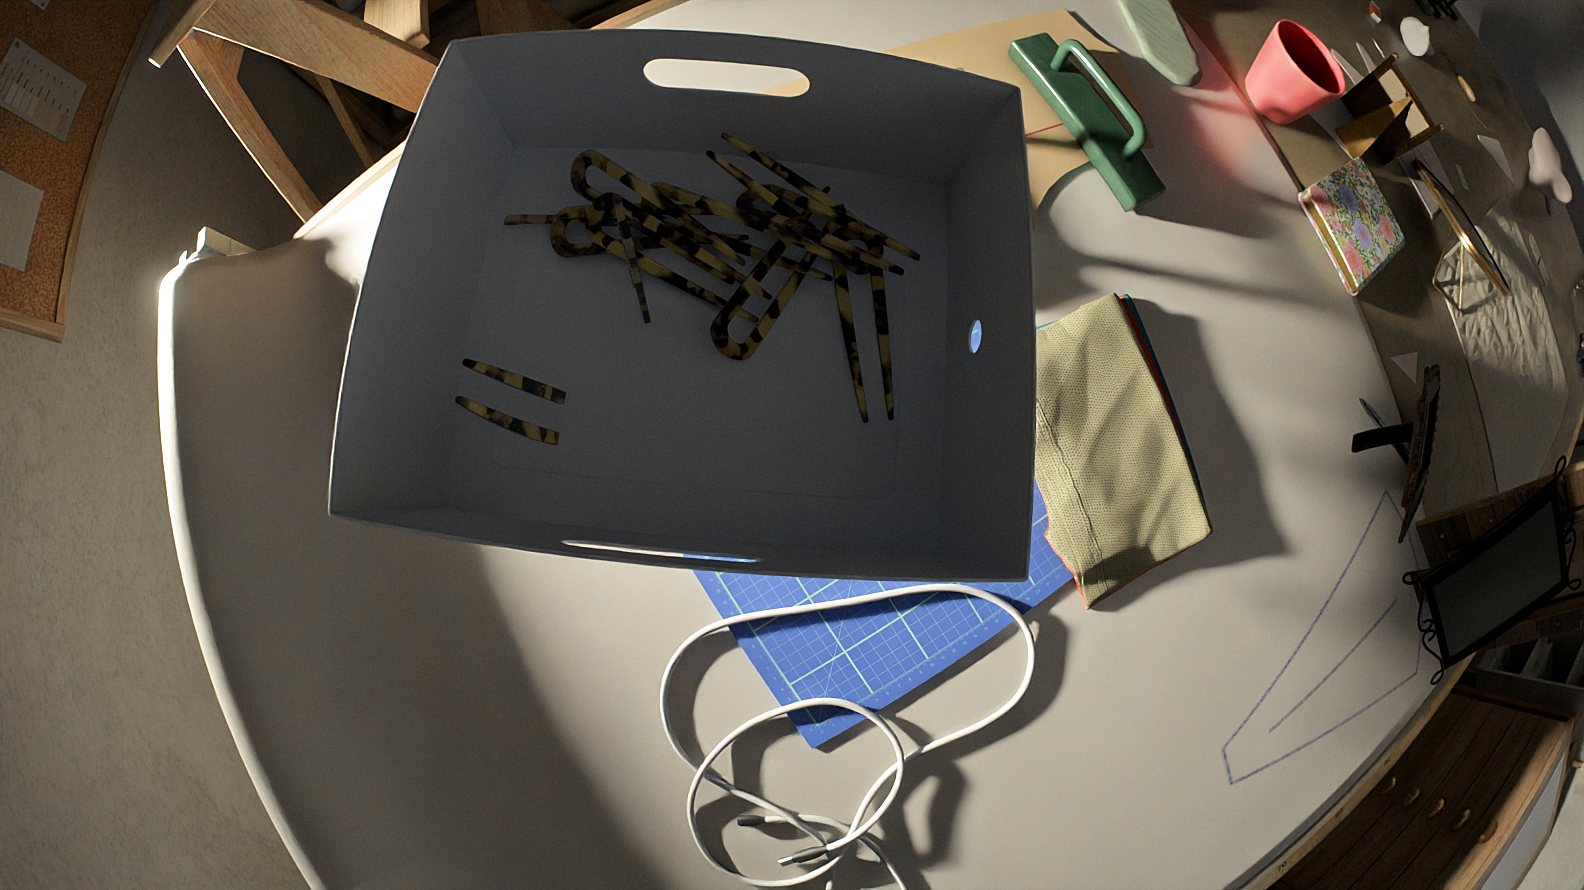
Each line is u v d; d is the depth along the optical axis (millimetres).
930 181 371
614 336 329
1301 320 440
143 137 373
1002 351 276
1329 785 387
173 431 292
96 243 295
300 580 358
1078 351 419
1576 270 477
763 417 338
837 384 348
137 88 328
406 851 322
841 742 401
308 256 434
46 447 199
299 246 431
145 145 382
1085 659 408
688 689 405
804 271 341
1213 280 442
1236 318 438
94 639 218
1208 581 414
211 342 338
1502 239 466
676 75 460
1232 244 446
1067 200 448
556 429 318
